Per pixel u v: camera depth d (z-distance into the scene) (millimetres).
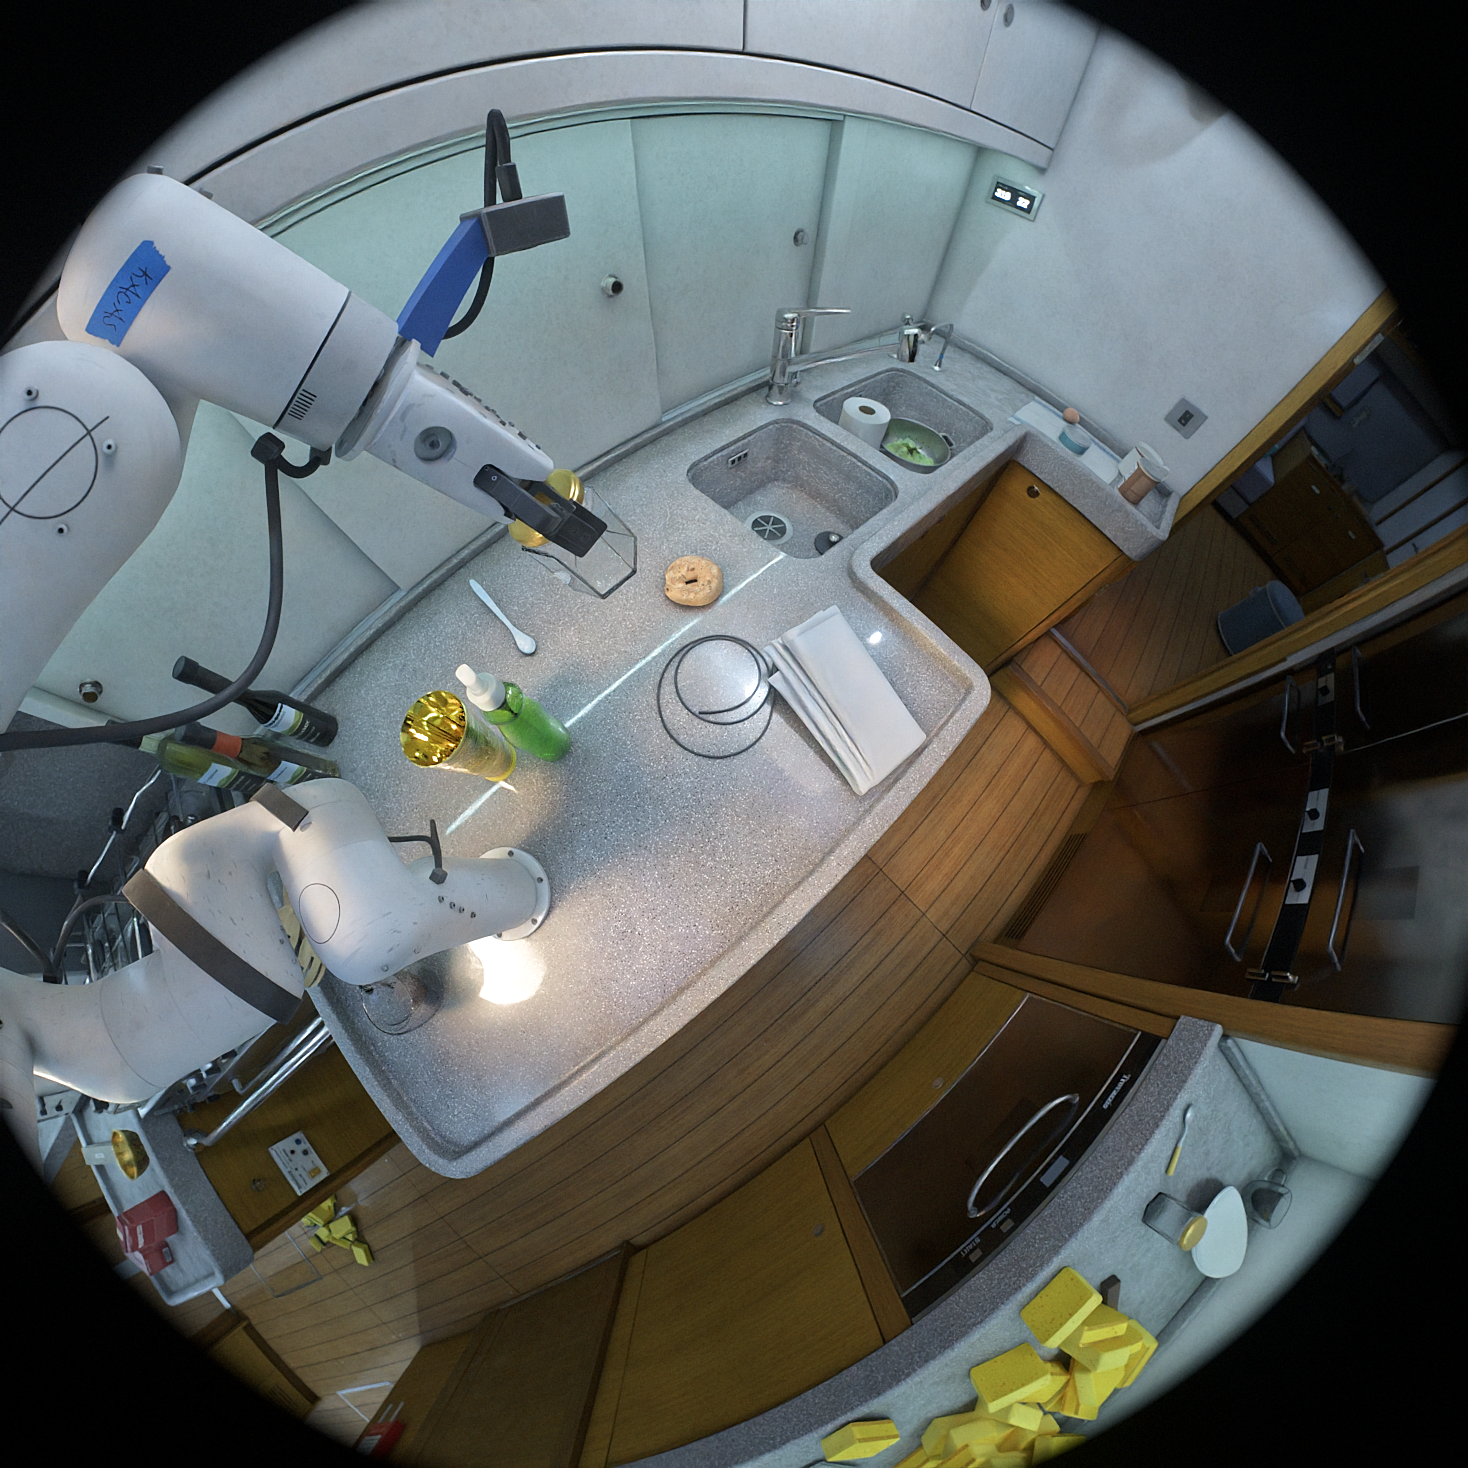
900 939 1309
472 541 674
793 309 613
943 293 866
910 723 551
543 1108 404
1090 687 1394
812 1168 892
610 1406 331
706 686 603
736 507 934
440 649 631
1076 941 895
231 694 118
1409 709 272
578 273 418
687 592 621
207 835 191
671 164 344
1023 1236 360
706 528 693
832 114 326
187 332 60
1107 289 544
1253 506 1565
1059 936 971
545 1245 934
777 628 631
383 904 243
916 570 1157
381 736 587
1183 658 1430
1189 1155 323
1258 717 727
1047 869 1336
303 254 198
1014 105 250
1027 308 733
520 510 202
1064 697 1381
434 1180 999
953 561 1301
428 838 353
